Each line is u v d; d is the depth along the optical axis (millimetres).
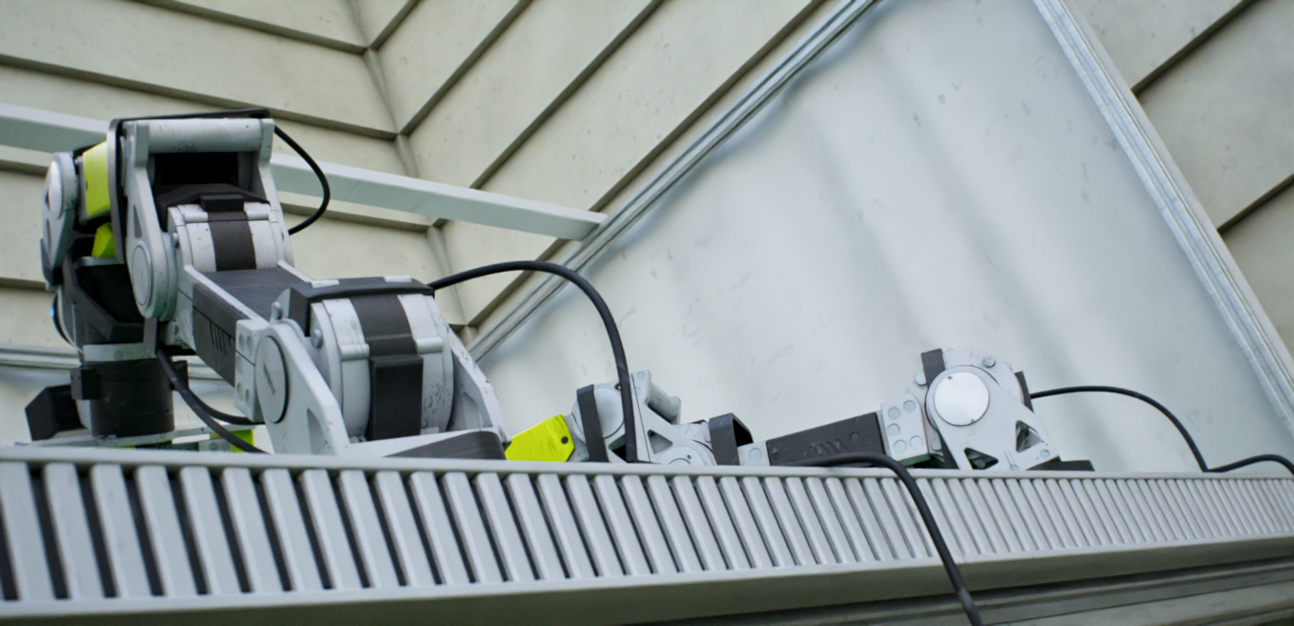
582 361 1757
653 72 1967
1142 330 1313
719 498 534
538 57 2116
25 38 1896
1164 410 996
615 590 473
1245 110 1429
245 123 844
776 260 1578
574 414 1101
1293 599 962
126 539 363
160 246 799
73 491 360
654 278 1698
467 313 2162
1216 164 1443
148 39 2060
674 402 1149
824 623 606
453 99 2246
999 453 996
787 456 1049
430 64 2274
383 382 636
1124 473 779
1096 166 1342
